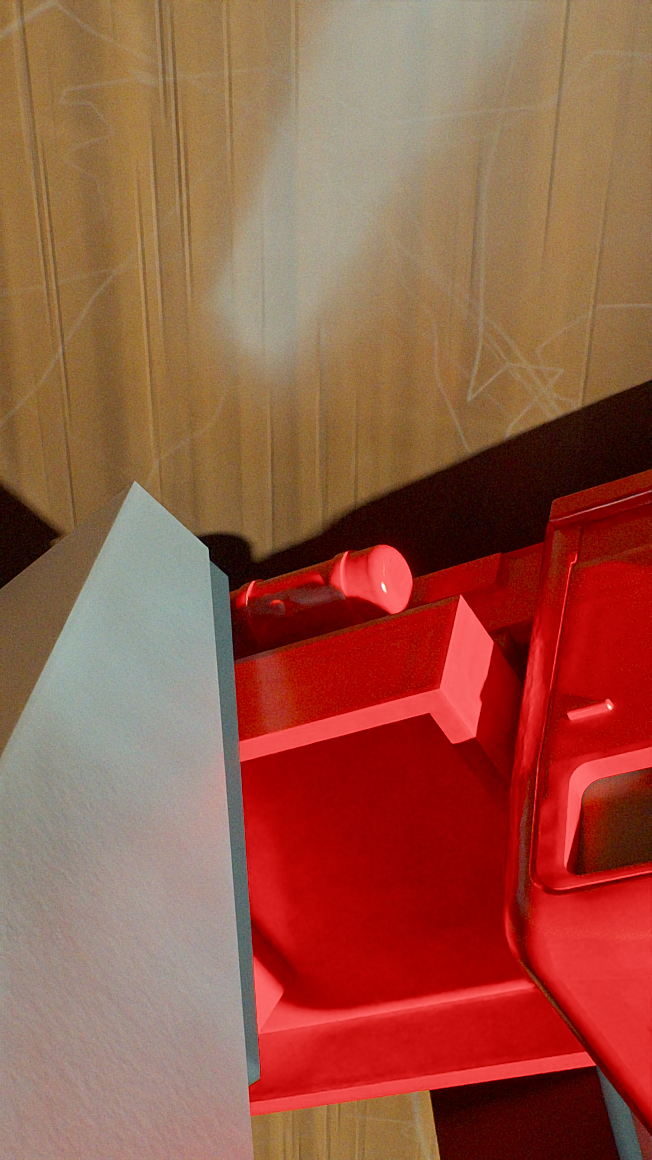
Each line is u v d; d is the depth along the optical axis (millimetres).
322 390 96
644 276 87
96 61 87
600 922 71
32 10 86
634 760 75
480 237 88
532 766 78
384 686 82
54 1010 60
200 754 79
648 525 85
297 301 93
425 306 91
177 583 89
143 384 98
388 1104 136
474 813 91
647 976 71
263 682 87
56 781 69
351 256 90
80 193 91
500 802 84
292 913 99
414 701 81
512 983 99
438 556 101
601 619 82
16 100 89
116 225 92
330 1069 102
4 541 108
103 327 96
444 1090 101
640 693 77
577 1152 92
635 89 81
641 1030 73
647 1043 74
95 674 76
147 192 91
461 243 88
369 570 91
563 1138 93
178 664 83
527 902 73
